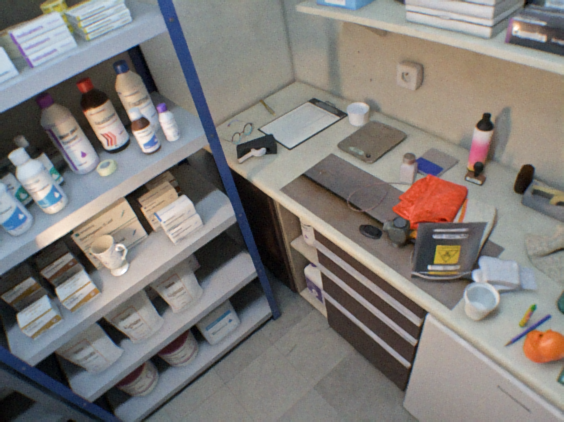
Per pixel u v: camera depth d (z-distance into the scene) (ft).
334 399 5.382
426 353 3.519
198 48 4.805
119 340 5.005
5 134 3.864
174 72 4.766
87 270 4.378
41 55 2.646
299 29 5.287
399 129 4.686
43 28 2.575
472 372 3.033
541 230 3.275
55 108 3.244
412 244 3.458
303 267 6.050
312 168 4.465
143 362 4.850
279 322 6.434
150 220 4.471
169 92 4.861
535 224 3.333
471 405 3.372
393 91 4.603
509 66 3.276
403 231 3.234
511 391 2.722
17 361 3.593
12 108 3.789
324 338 6.078
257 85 5.695
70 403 4.476
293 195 4.209
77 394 4.355
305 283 6.349
